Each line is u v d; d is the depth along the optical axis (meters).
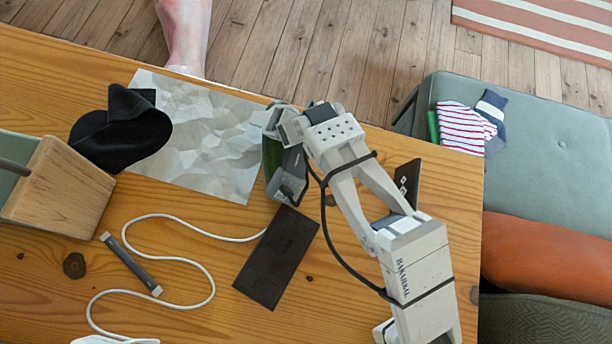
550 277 0.500
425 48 1.648
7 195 0.285
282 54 1.537
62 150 0.319
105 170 0.435
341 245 0.441
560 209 0.901
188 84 0.503
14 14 1.451
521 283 0.496
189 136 0.473
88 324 0.376
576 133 1.006
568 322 0.403
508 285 0.501
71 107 0.469
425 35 1.680
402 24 1.691
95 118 0.465
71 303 0.382
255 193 0.454
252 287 0.403
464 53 1.666
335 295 0.418
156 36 1.494
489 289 0.821
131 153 0.446
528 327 0.418
